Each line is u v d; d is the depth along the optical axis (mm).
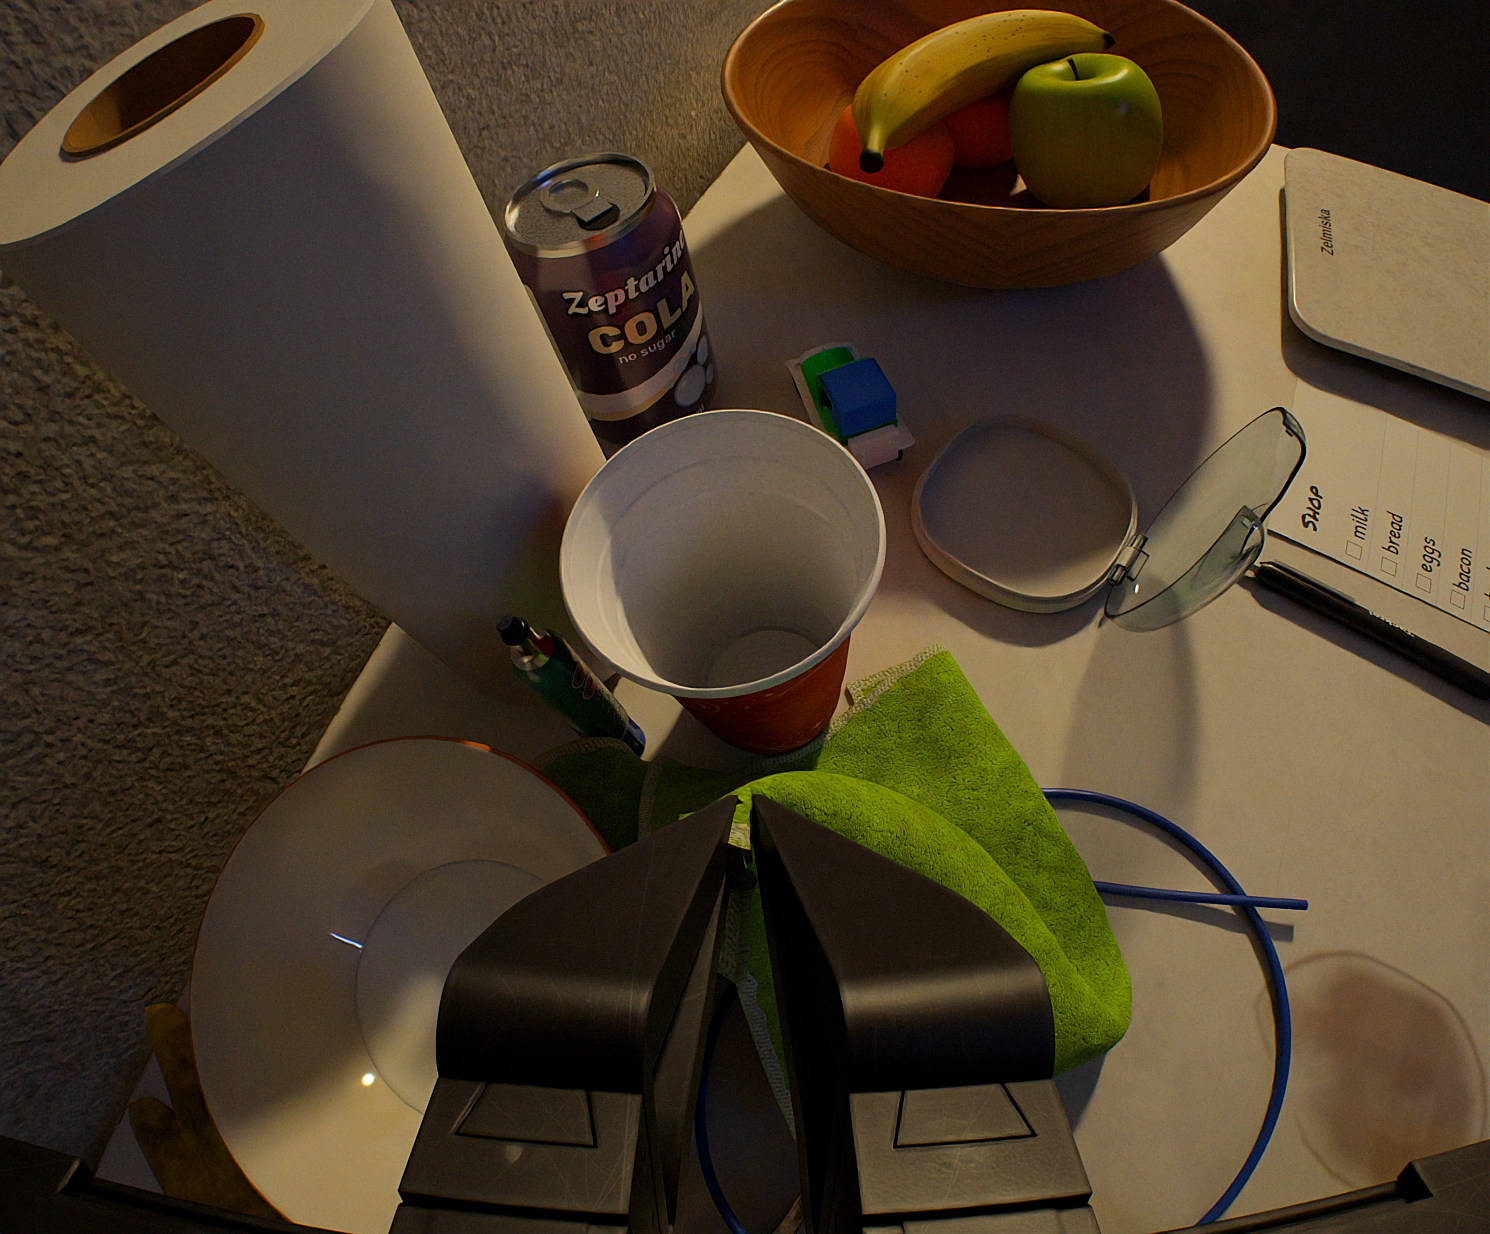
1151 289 345
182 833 274
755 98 332
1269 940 222
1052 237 259
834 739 273
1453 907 216
